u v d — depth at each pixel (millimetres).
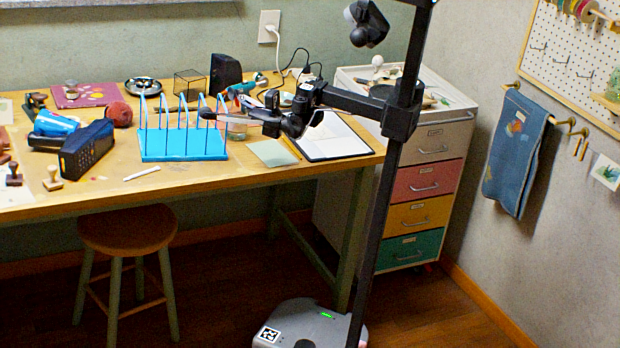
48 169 2052
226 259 3156
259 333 2590
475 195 3084
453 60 3090
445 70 3142
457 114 2799
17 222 2058
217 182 2249
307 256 3039
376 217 2296
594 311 2623
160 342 2711
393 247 2987
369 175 2584
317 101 2231
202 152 2327
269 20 2844
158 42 2688
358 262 2995
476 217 3096
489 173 2827
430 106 2770
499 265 3014
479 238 3098
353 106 2204
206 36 2764
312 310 2727
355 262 2774
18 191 2051
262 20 2830
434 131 2767
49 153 2230
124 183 2158
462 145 2879
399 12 3124
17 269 2866
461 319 3057
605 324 2589
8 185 2060
